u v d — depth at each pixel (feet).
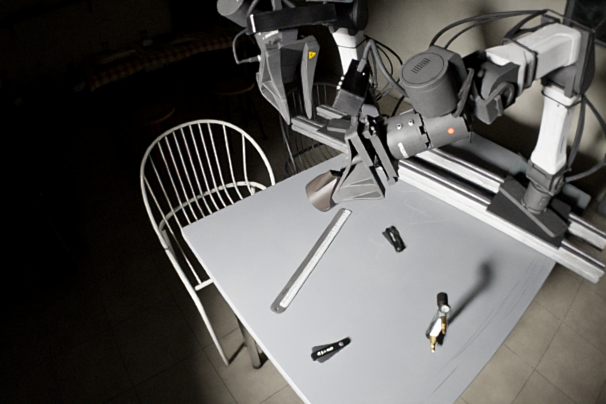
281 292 2.075
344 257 2.285
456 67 1.077
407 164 2.894
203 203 6.603
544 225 2.157
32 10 8.897
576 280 4.664
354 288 2.085
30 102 11.109
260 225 2.554
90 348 4.161
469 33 7.337
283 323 1.912
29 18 9.461
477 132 8.459
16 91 9.950
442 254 2.257
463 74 1.111
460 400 3.515
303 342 1.814
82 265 5.382
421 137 1.284
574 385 3.347
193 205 6.566
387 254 2.287
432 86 1.049
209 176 7.308
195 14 19.940
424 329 1.827
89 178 7.512
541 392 3.389
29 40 9.893
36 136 5.172
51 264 5.385
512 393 3.464
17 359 3.875
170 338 4.361
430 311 1.917
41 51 10.427
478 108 1.209
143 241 5.831
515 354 3.872
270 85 1.729
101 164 7.978
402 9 8.587
